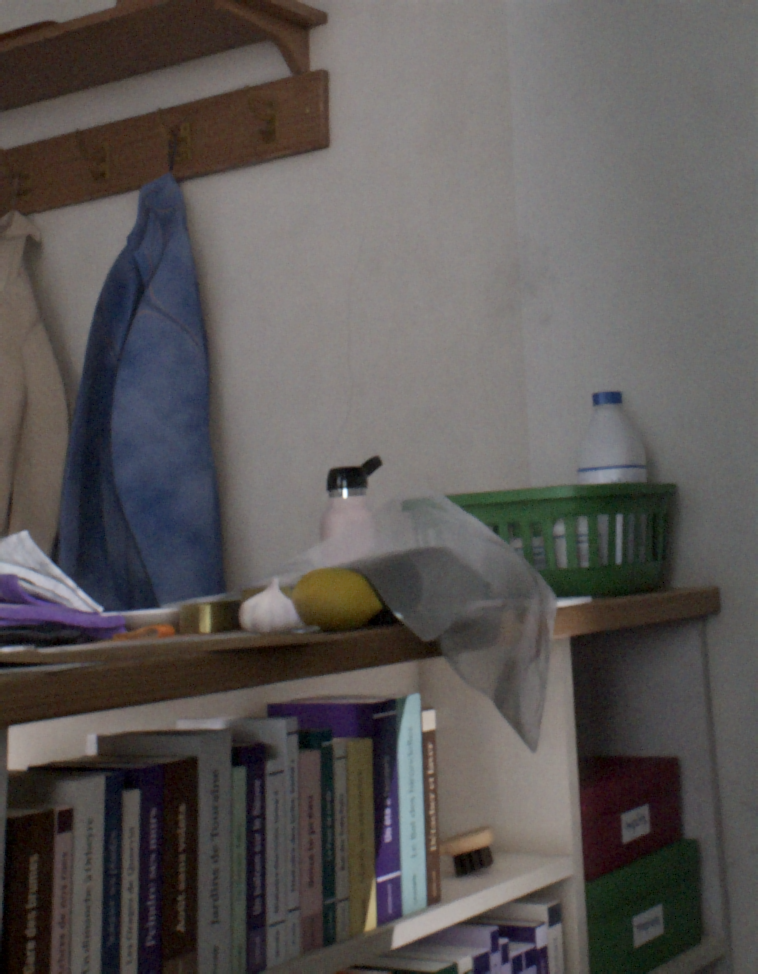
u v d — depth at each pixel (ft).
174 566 7.374
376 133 7.932
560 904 5.234
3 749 3.449
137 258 7.981
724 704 6.350
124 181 8.694
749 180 6.807
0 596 4.746
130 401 7.620
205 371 7.840
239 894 4.012
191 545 7.438
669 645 6.453
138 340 7.724
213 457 8.014
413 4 7.994
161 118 8.370
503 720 5.532
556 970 5.140
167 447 7.570
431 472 7.316
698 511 6.591
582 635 6.664
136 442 7.560
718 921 6.100
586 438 6.453
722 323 6.724
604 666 6.581
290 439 7.785
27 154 9.157
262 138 8.115
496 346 7.285
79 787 3.650
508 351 7.246
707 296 6.788
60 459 8.137
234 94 8.409
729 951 6.089
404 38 7.975
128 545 7.619
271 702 5.066
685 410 6.723
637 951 5.608
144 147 8.672
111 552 7.742
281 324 7.976
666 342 6.841
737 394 6.617
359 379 7.648
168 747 4.047
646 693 6.459
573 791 5.368
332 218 7.958
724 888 6.155
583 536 6.001
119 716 4.522
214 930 3.917
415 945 4.951
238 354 8.079
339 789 4.413
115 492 7.751
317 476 7.649
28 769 4.011
